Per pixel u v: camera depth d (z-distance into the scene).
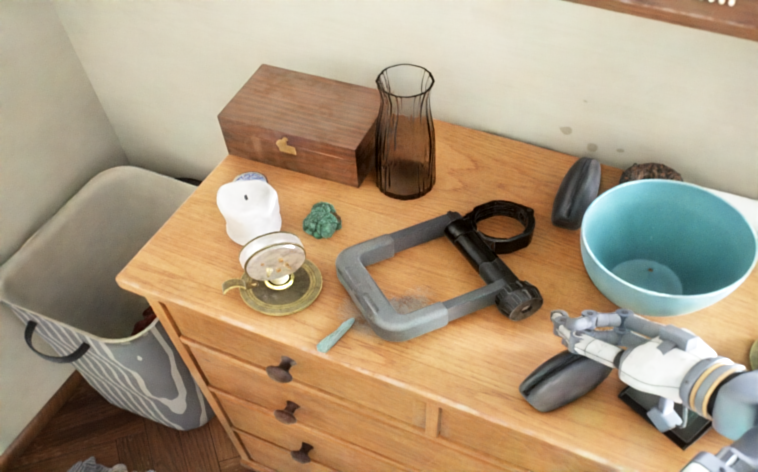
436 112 1.187
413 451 1.127
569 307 0.946
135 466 1.753
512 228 1.026
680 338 0.707
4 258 1.514
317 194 1.076
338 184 1.087
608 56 0.971
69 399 1.865
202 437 1.791
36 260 1.522
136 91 1.494
